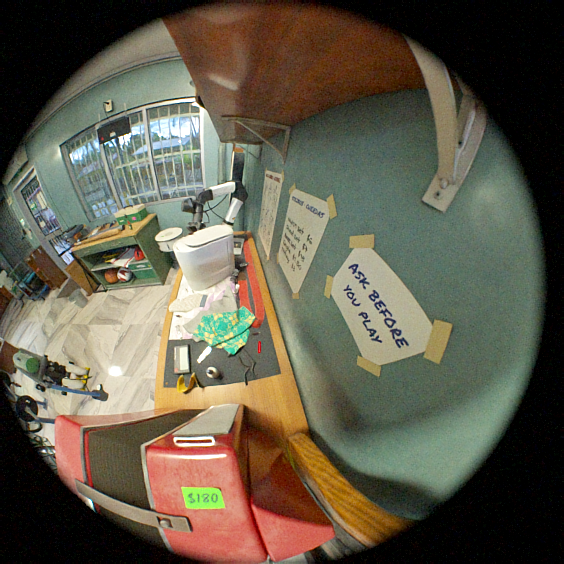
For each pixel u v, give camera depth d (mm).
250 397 364
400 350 107
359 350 173
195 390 349
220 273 663
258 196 777
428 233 74
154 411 205
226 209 1550
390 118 58
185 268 513
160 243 1210
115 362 792
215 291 646
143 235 1086
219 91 103
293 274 406
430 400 55
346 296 203
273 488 64
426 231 76
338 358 222
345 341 206
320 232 255
